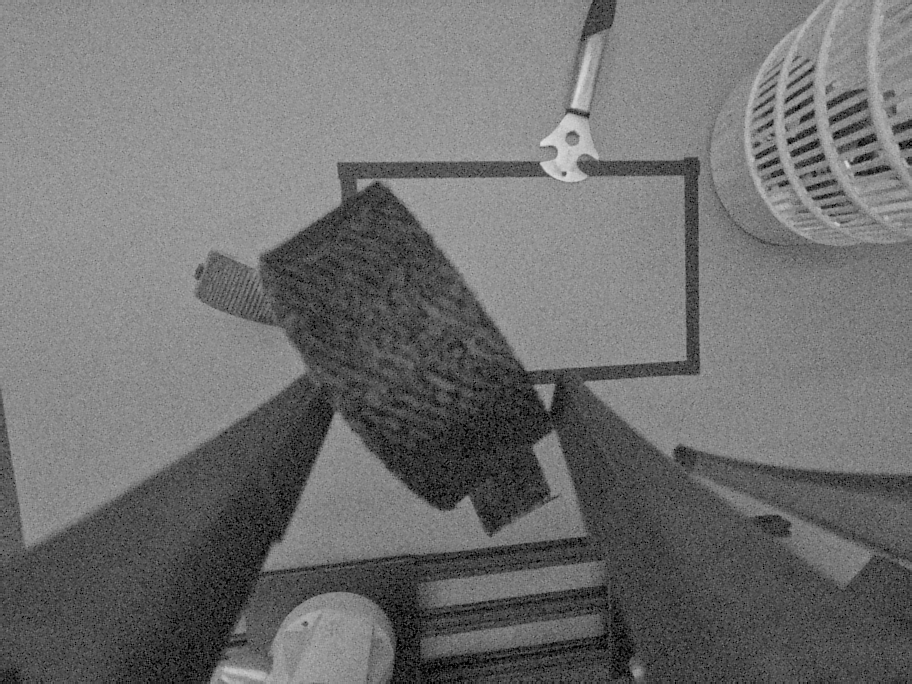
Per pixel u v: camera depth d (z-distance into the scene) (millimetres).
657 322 439
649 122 419
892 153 261
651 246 431
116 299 376
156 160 370
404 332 73
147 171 370
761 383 459
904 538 76
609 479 66
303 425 76
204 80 369
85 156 363
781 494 84
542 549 429
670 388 447
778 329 456
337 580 395
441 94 393
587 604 435
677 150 425
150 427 389
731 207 425
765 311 452
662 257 433
